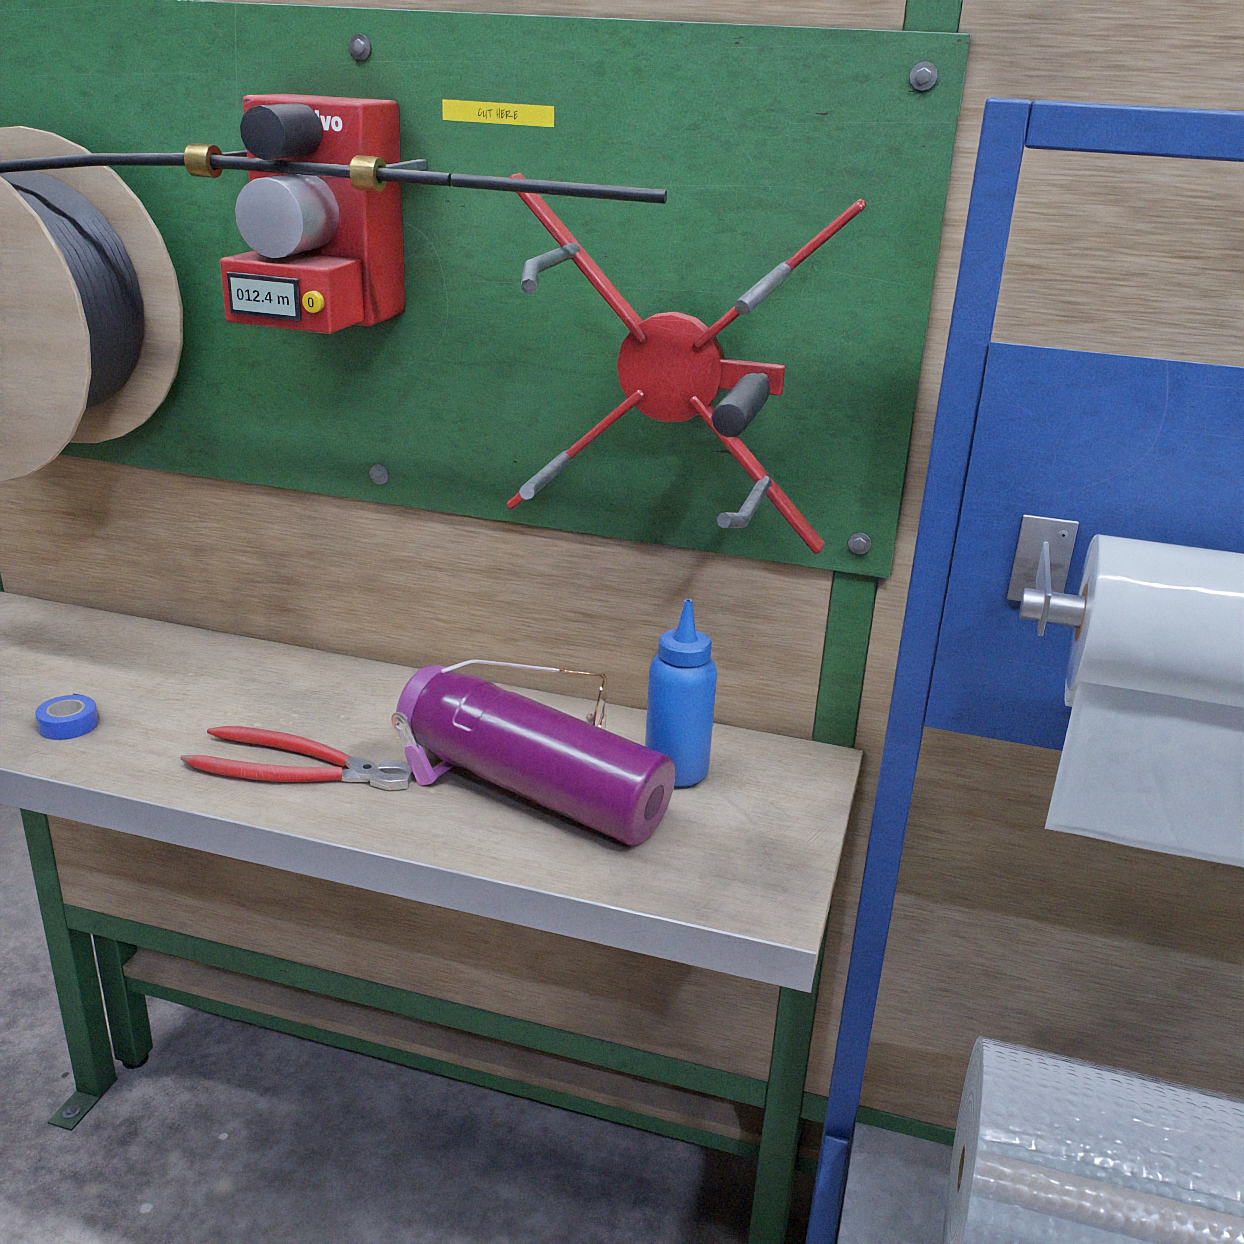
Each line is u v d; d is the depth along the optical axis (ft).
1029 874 3.852
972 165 3.084
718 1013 4.448
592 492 3.734
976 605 3.143
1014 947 3.975
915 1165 3.819
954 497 3.053
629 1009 4.564
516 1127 5.698
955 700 3.266
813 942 2.995
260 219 3.217
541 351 3.598
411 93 3.401
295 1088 5.851
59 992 5.498
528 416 3.693
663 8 3.143
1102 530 2.975
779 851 3.329
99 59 3.626
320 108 3.253
